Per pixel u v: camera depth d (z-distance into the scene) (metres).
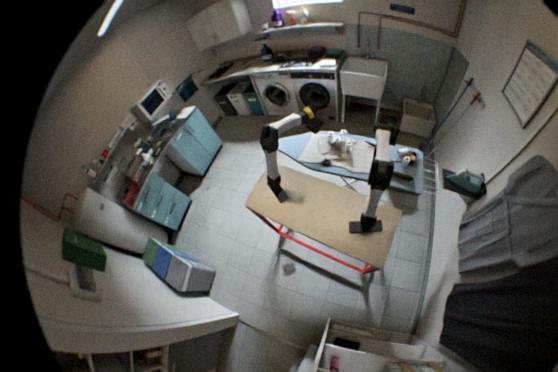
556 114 0.228
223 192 2.233
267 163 0.945
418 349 1.035
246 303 1.700
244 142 2.539
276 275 1.792
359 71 1.970
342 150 1.201
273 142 0.821
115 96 0.803
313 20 1.441
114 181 1.209
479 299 0.661
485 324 0.532
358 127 2.429
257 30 1.620
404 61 1.692
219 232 2.025
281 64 1.832
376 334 1.396
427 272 1.587
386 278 1.686
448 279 1.172
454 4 0.644
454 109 1.448
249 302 1.703
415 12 0.989
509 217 0.578
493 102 0.757
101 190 1.027
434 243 1.624
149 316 0.707
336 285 1.710
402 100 2.300
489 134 0.864
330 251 1.839
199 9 1.054
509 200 0.592
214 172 2.388
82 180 0.703
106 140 0.929
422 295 1.527
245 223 2.036
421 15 0.994
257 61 2.009
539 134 0.385
